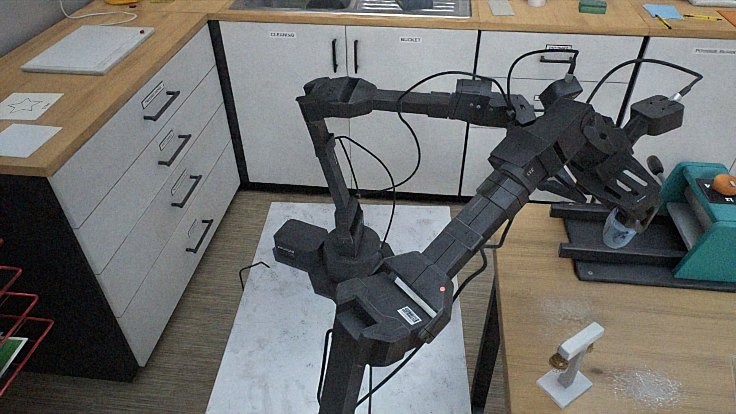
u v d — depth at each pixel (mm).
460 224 590
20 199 1286
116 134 1481
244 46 2089
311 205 1375
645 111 633
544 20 1931
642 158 2194
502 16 1966
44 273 1458
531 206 1088
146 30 1824
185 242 1965
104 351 1674
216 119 2174
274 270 1193
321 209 1362
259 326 1070
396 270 591
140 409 1707
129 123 1542
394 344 520
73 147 1304
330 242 1144
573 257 950
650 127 627
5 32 1730
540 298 895
